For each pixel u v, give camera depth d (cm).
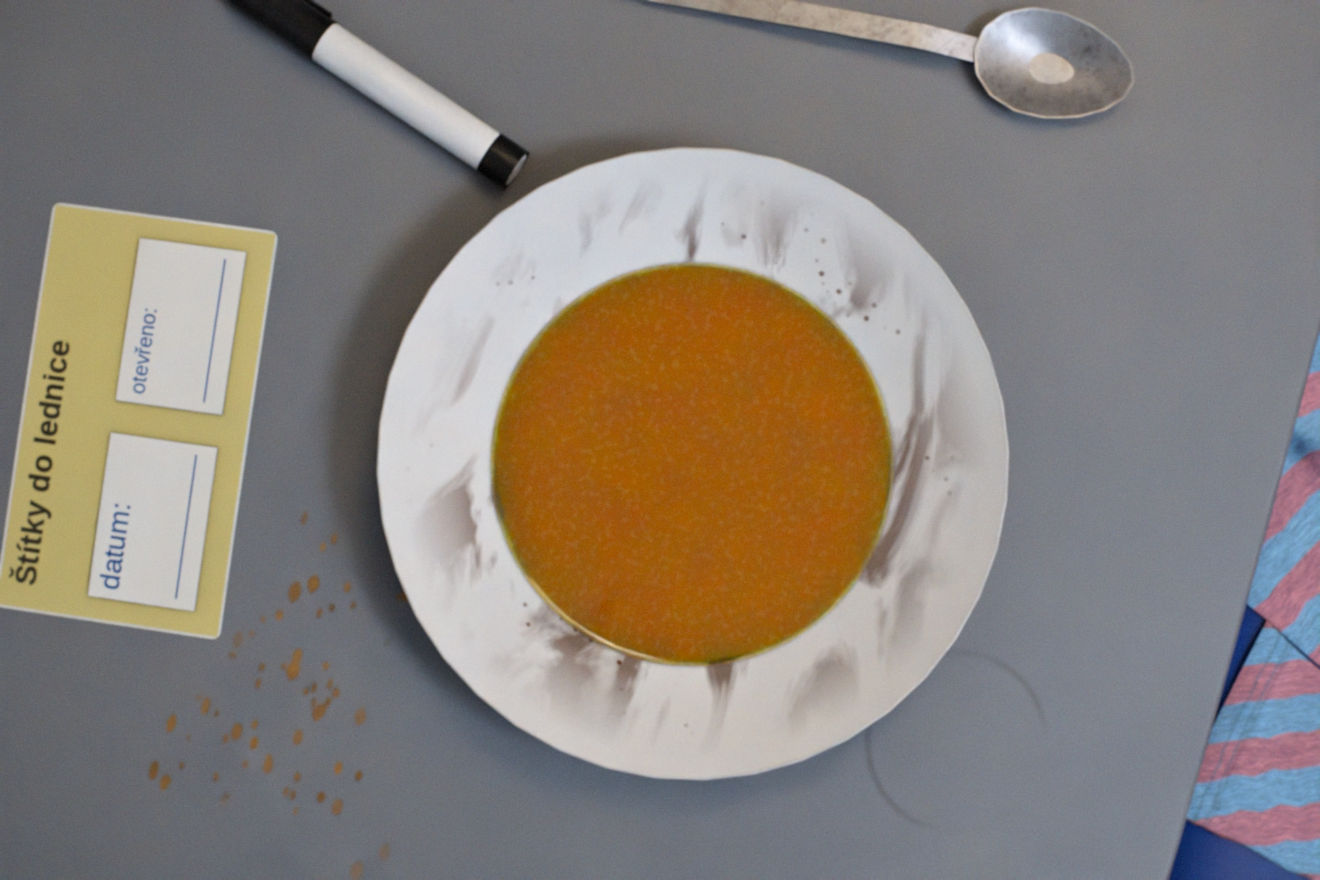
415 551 79.3
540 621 80.5
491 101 82.9
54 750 82.1
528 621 80.3
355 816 82.0
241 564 82.3
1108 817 81.9
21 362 82.6
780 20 82.2
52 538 82.3
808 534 80.9
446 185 82.8
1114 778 82.0
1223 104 82.8
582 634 80.8
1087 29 82.2
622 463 81.0
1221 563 82.3
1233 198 82.7
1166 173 82.8
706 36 83.0
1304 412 109.7
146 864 82.0
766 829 82.0
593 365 81.1
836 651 80.1
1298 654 110.5
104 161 82.8
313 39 81.4
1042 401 82.5
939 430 80.1
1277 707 110.2
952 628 78.9
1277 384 82.5
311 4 82.6
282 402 82.5
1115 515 82.3
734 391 81.1
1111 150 82.8
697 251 81.0
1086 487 82.4
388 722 82.1
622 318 81.2
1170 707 82.1
